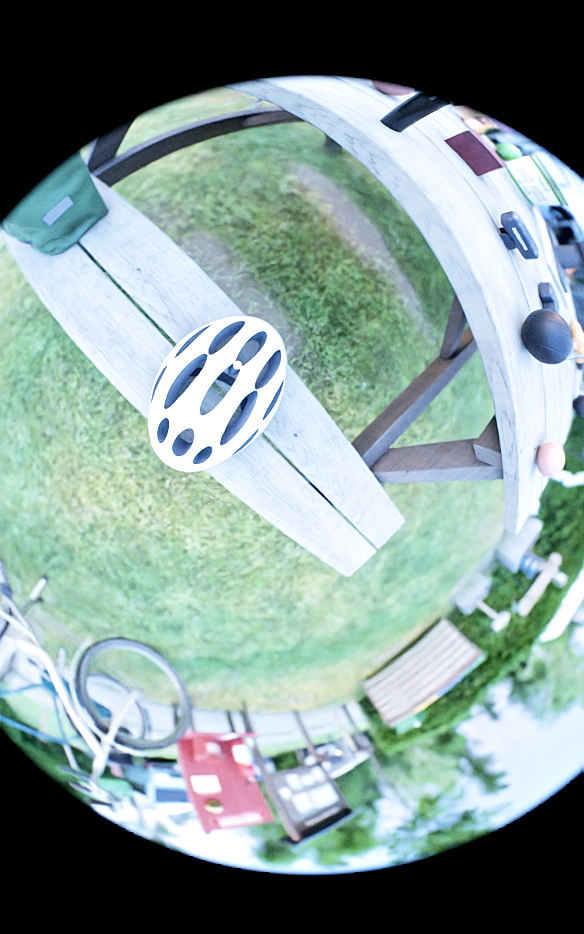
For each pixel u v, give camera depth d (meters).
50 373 0.442
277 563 1.101
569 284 1.072
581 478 1.267
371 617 1.682
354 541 0.614
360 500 0.569
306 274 0.686
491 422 0.376
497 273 0.143
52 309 0.169
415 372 1.021
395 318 0.878
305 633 1.409
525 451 0.278
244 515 0.948
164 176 0.256
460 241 0.117
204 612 1.049
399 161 0.065
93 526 0.688
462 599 2.313
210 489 0.855
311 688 1.998
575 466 2.561
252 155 0.321
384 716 1.850
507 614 2.090
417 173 0.074
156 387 0.257
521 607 1.989
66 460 0.569
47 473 0.542
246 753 1.062
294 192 0.485
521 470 0.293
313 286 0.689
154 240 0.207
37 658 0.599
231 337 0.339
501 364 0.200
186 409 0.240
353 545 0.619
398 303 0.857
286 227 0.572
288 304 0.714
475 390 1.246
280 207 0.519
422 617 2.178
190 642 1.092
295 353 0.794
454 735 10.423
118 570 0.778
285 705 2.041
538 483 0.377
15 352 0.306
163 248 0.223
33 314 0.298
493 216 0.111
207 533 0.910
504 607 2.334
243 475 0.435
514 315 0.173
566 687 3.048
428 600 2.035
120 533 0.750
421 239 0.740
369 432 0.625
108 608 0.816
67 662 0.754
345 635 1.650
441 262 0.154
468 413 1.284
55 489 0.575
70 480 0.599
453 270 0.153
